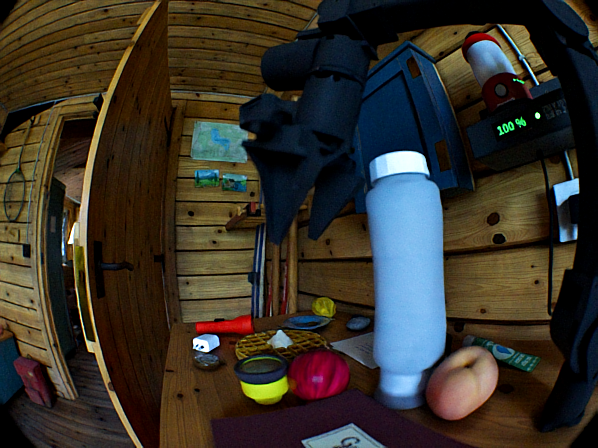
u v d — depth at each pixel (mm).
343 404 192
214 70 1244
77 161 1656
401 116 424
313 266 918
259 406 225
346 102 192
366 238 653
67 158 1489
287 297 948
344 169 251
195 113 1392
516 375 151
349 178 248
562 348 67
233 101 1523
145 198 859
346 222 737
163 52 746
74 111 966
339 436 138
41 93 718
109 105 390
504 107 206
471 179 361
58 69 656
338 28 194
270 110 144
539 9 60
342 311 739
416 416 165
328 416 172
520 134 190
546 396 77
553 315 98
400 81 414
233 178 1442
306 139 159
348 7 168
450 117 369
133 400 360
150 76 669
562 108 121
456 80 368
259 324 616
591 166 67
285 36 1040
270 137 166
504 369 179
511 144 205
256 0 765
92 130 1087
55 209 1375
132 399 356
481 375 131
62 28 399
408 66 378
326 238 837
